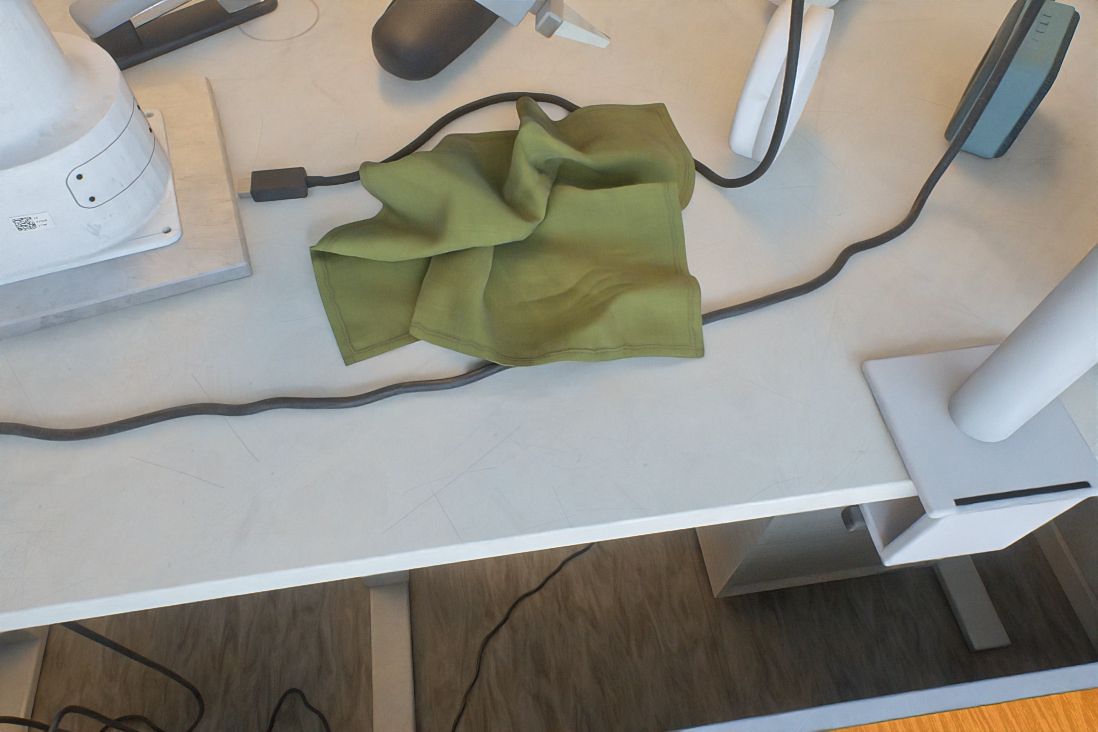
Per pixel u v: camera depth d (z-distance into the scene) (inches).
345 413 16.80
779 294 18.41
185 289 18.39
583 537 15.88
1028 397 14.65
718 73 23.31
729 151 21.47
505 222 18.37
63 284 17.96
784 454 16.40
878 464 16.30
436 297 17.98
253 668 53.90
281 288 18.65
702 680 53.82
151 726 51.66
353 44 23.84
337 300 18.39
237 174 20.72
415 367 17.47
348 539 15.26
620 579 57.57
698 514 15.77
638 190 18.86
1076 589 56.29
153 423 16.50
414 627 55.50
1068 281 12.97
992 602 57.08
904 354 17.83
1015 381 14.56
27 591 14.66
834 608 56.65
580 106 22.42
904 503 19.06
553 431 16.62
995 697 25.99
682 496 15.84
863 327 18.23
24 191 16.35
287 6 24.84
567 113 22.25
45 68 16.07
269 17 24.51
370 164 19.22
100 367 17.36
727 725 25.37
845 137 21.82
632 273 18.60
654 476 16.08
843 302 18.63
